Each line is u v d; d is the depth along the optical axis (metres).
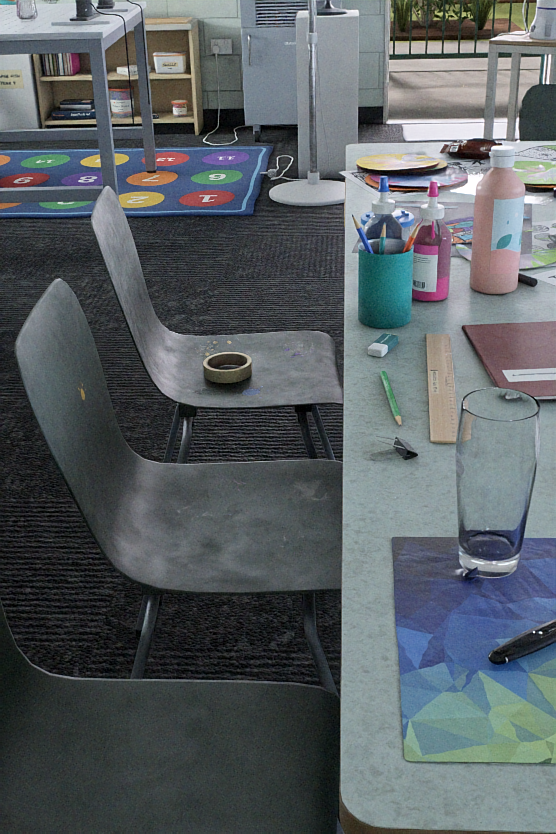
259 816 1.003
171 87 6.003
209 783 1.043
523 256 1.703
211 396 1.853
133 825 0.999
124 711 1.133
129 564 1.358
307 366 1.971
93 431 1.451
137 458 1.578
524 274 1.631
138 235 4.109
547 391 1.223
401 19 9.861
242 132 5.909
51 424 1.266
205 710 1.132
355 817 0.675
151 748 1.088
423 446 1.127
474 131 5.762
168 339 2.039
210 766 1.063
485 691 0.776
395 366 1.322
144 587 1.379
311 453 1.815
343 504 1.023
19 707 1.092
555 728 0.740
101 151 3.835
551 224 1.872
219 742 1.091
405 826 0.666
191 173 5.013
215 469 1.610
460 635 0.835
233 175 4.942
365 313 1.443
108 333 3.171
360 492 1.043
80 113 5.890
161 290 3.514
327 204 4.447
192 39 5.640
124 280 1.849
